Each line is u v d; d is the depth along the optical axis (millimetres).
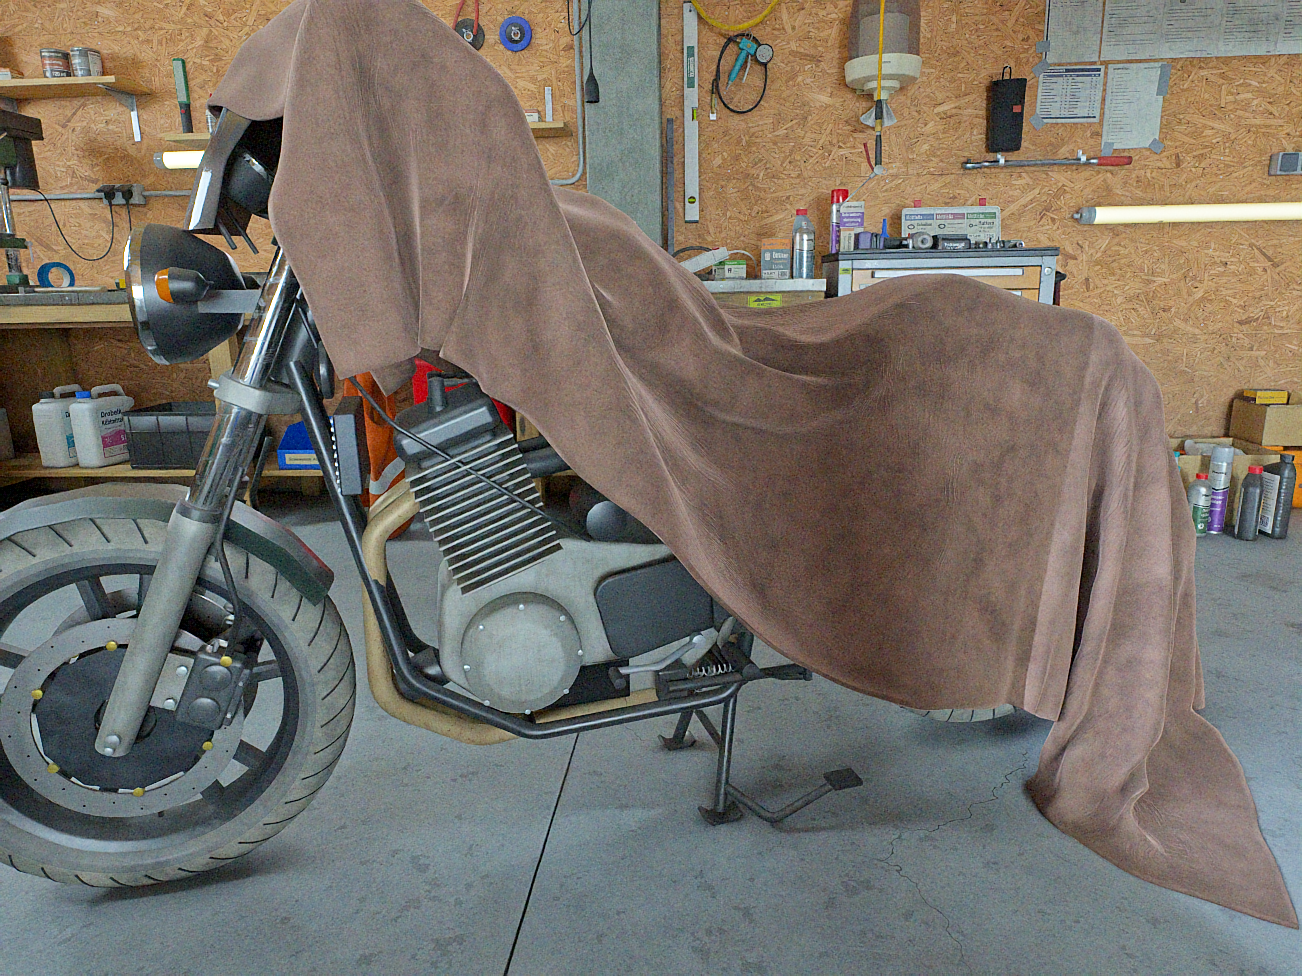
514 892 1253
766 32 3194
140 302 1046
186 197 3489
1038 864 1292
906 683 1270
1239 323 3320
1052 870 1278
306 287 844
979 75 3178
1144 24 3097
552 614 1262
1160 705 1421
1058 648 1443
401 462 2986
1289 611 2234
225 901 1245
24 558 1103
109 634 1141
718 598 975
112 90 3300
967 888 1244
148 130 3437
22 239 3216
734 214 3356
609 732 1696
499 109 827
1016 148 3153
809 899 1228
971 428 1316
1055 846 1332
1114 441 1426
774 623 1159
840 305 1443
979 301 1329
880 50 2817
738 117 3271
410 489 1154
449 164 838
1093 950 1125
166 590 1097
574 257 867
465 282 861
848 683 1173
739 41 3165
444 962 1125
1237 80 3121
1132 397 1429
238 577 1181
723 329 1217
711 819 1398
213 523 1103
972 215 3144
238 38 3330
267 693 1886
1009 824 1387
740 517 1183
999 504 1340
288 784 1265
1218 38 3093
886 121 3099
